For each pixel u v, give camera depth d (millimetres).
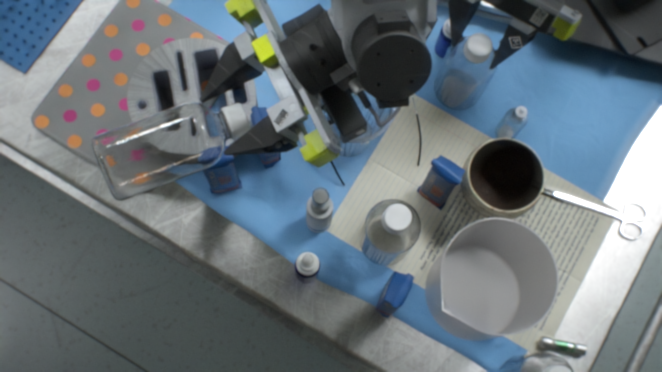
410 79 602
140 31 1012
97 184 960
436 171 869
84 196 1642
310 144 664
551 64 1031
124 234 1851
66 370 1764
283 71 676
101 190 959
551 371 794
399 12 591
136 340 1788
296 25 742
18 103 983
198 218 955
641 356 988
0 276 1812
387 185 976
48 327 1787
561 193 979
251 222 956
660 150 1007
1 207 1854
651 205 987
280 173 975
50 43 1006
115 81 993
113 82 992
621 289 957
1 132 972
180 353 1785
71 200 1867
